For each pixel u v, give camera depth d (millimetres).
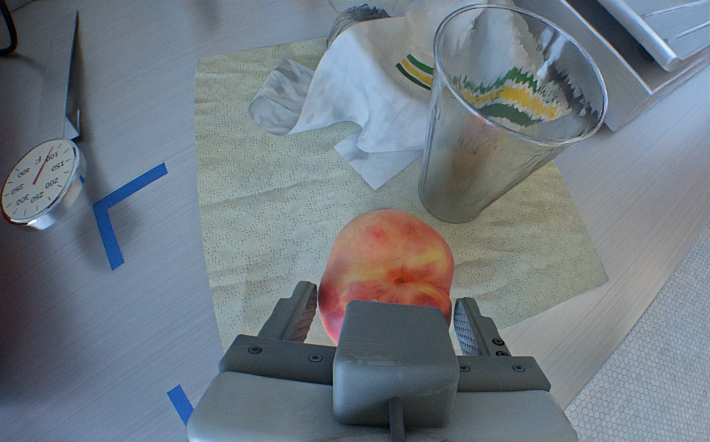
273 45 309
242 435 70
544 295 300
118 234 202
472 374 118
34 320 152
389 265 195
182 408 179
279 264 240
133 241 205
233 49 293
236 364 93
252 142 267
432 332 100
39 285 162
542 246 318
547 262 313
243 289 225
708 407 1336
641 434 1195
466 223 302
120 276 193
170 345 192
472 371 120
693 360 1405
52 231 179
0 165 170
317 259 251
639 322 1389
